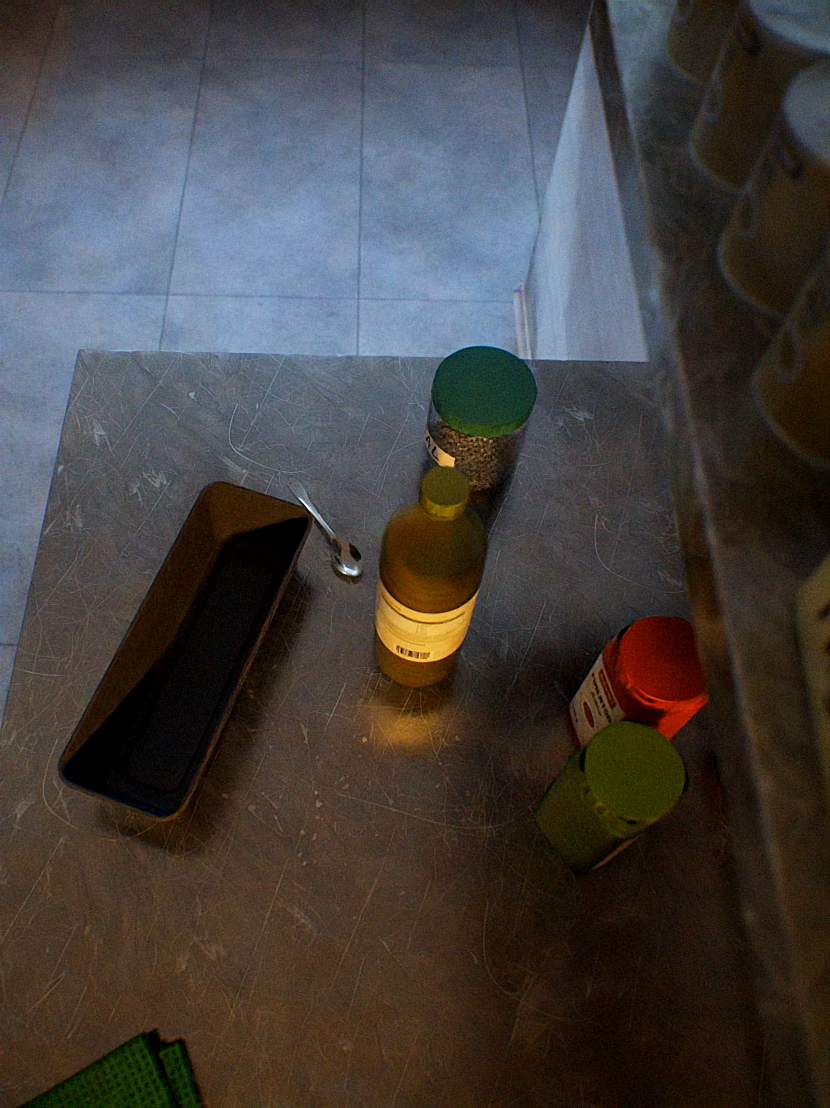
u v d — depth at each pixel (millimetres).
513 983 756
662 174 509
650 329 483
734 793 367
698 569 410
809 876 331
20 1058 724
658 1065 730
